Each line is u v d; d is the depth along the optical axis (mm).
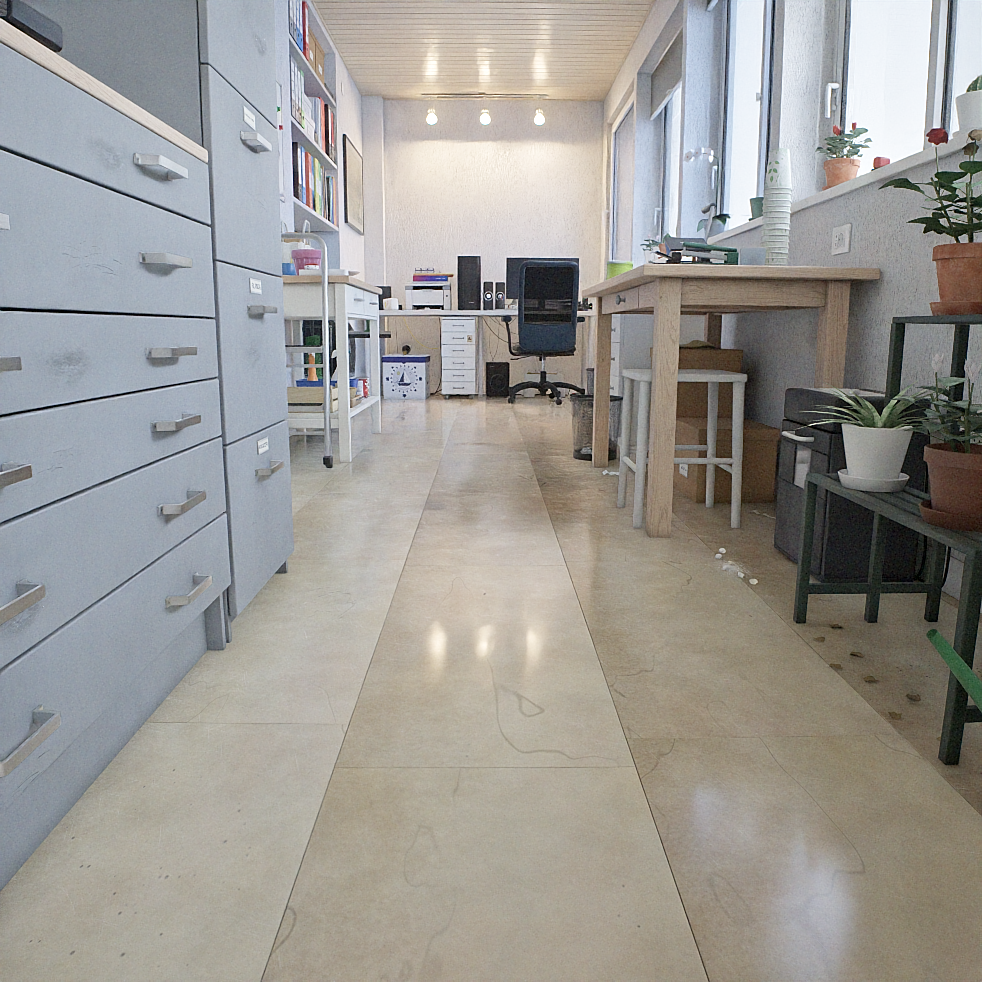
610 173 7121
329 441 3405
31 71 795
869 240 2213
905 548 1855
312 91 5512
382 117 7172
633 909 816
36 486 823
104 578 976
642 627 1616
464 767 1092
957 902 815
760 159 3643
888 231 2104
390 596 1802
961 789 1025
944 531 1123
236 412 1507
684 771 1080
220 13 1375
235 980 718
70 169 882
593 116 7252
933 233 1885
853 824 956
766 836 936
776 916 802
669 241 2250
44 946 750
